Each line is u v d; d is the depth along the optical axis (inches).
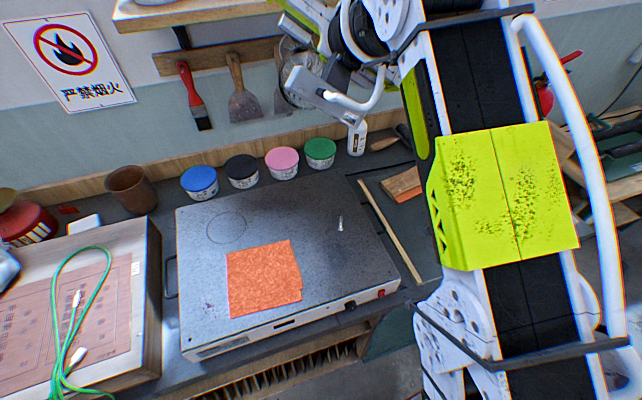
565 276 6.55
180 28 26.77
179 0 20.94
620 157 48.94
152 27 19.70
